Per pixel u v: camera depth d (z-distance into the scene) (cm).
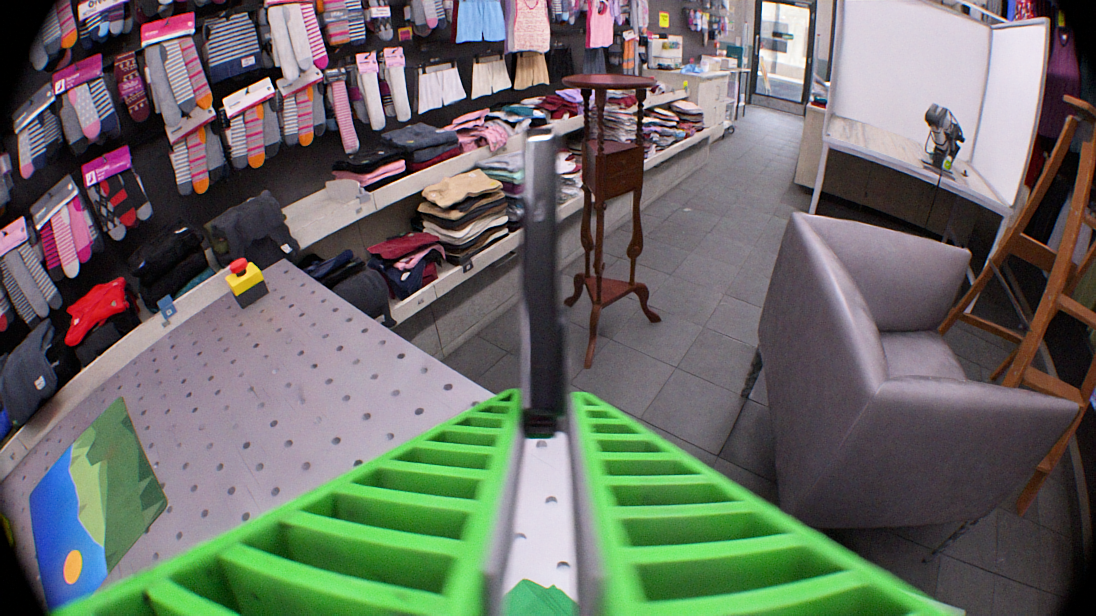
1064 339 109.2
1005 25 106.8
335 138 163.4
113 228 84.3
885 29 190.0
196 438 44.1
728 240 241.9
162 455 41.0
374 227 167.7
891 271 91.6
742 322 180.6
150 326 85.7
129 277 104.2
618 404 148.0
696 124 319.9
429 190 153.1
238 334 62.7
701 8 409.9
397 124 187.0
